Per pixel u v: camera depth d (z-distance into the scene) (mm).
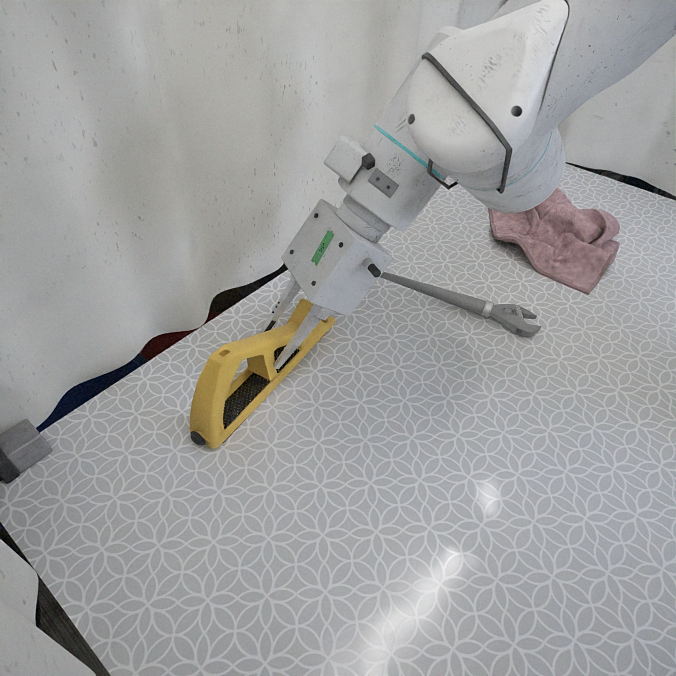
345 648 471
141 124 545
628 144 1041
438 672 459
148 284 684
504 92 365
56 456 607
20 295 563
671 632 482
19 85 456
